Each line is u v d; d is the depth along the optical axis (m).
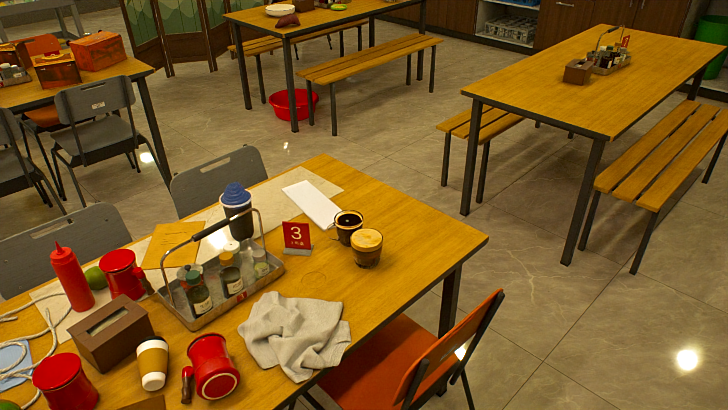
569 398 1.874
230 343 1.167
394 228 1.522
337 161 1.868
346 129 3.783
